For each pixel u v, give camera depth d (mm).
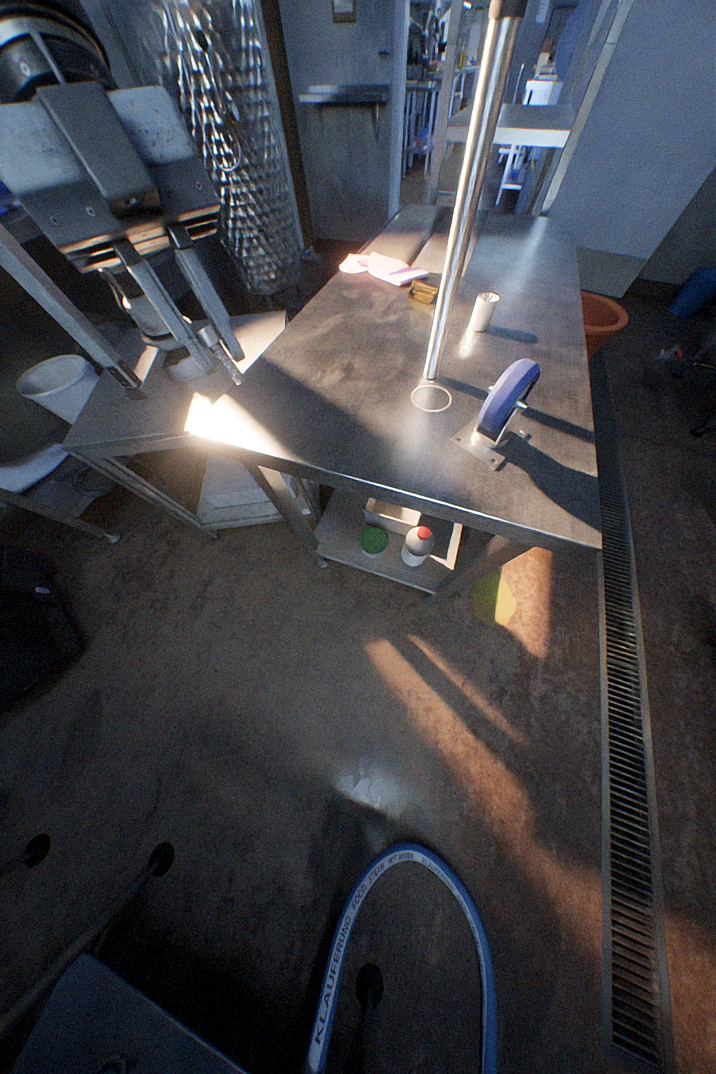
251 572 1097
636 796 772
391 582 1066
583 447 339
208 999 599
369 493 344
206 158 1119
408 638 970
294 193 2339
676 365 1689
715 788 749
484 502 303
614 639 949
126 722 864
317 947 635
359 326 482
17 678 740
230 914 664
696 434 1389
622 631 959
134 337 784
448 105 674
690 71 1273
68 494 1010
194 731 851
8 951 635
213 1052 447
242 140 1102
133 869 704
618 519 1181
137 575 1101
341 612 1018
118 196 126
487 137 197
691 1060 539
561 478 317
